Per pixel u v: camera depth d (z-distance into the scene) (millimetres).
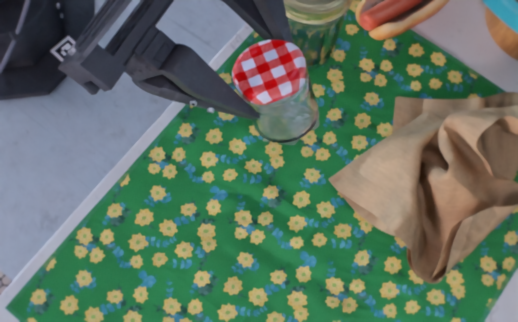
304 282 583
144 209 604
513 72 668
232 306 574
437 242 596
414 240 559
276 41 418
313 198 612
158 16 371
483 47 678
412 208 555
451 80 661
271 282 582
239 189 613
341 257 592
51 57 821
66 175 774
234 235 597
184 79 368
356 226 603
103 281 579
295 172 621
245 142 630
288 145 630
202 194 610
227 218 603
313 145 631
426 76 662
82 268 582
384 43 675
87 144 789
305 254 592
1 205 759
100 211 602
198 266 586
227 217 603
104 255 587
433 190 565
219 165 621
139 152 625
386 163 592
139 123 801
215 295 577
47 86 806
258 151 627
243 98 412
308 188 615
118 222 599
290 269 587
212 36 848
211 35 848
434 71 664
